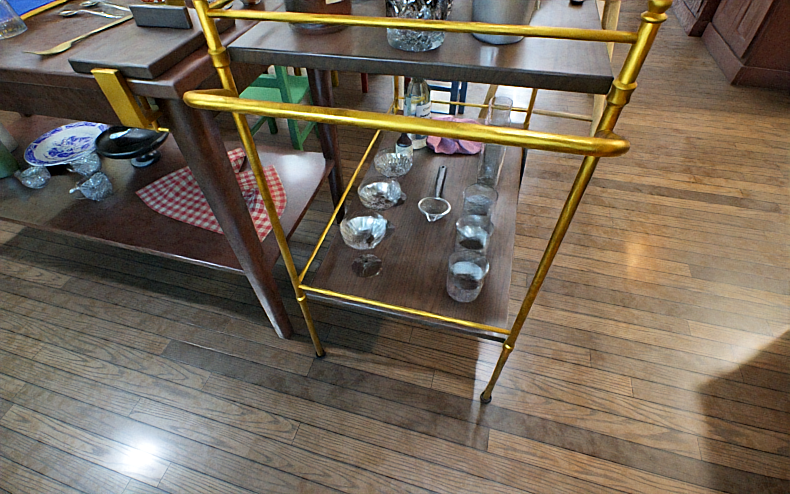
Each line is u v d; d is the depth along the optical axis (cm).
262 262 89.5
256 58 47.8
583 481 86.7
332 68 46.0
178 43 54.7
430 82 217.4
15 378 109.7
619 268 125.6
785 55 186.2
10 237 148.9
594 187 152.4
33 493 90.0
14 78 58.9
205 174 67.7
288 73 233.6
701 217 139.1
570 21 48.3
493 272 89.7
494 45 44.3
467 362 106.8
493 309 83.1
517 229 139.2
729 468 86.8
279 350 111.8
